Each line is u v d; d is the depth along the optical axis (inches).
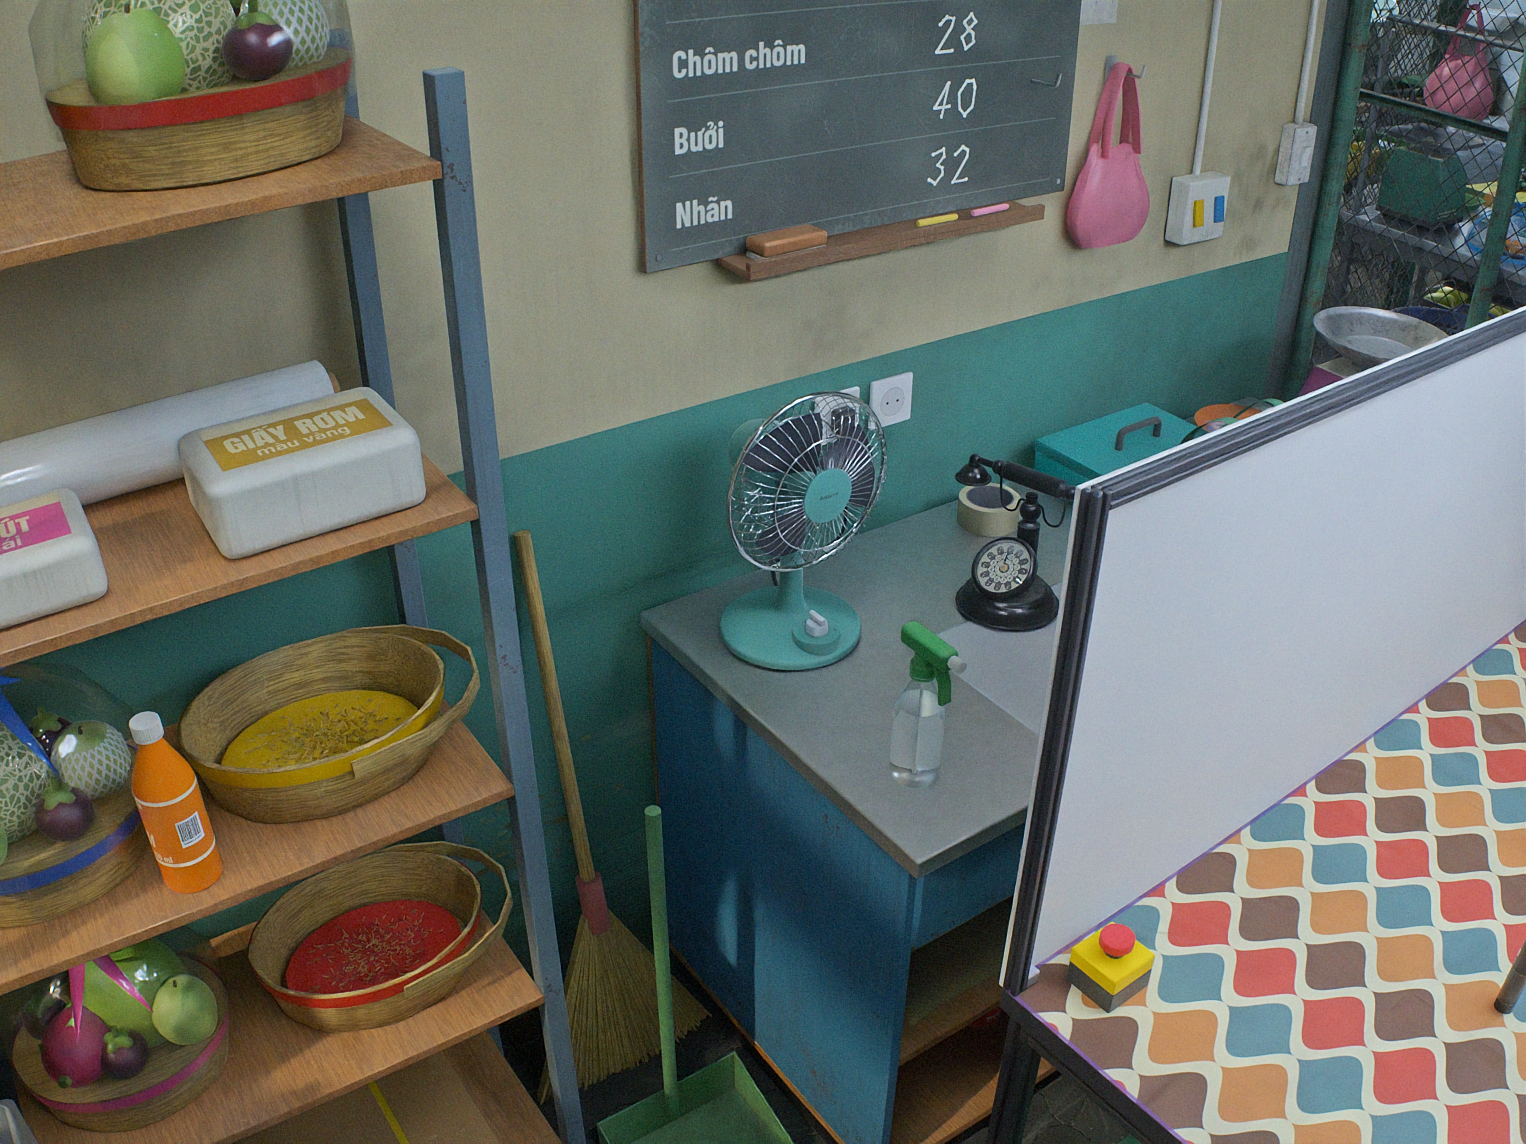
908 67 74.12
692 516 80.87
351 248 58.73
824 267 78.26
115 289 55.37
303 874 56.91
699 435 78.40
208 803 60.10
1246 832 66.87
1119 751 55.05
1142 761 56.78
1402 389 57.27
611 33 63.75
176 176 43.88
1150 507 48.26
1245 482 51.83
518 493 72.81
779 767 72.02
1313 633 62.25
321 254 60.37
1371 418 56.49
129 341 56.76
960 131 78.49
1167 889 63.47
